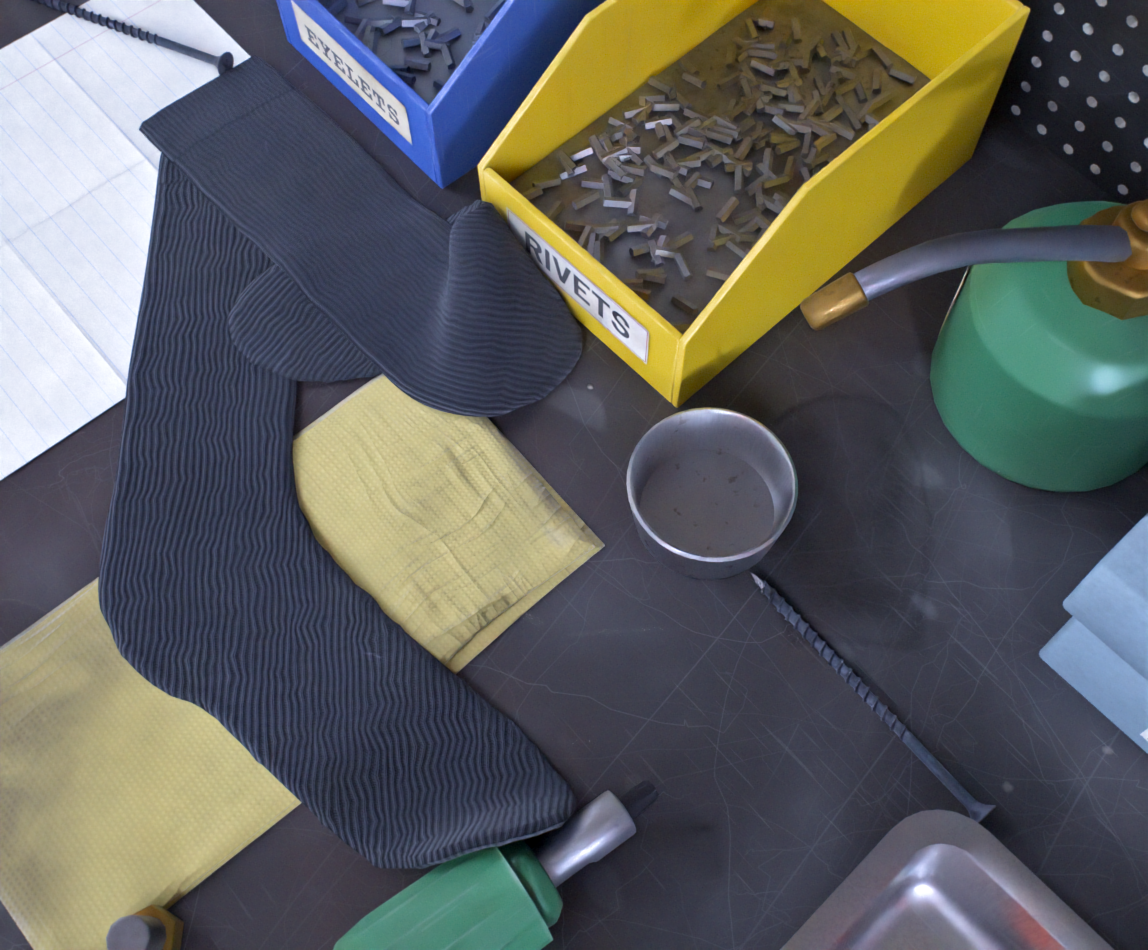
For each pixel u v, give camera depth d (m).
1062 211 0.405
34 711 0.397
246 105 0.501
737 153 0.465
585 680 0.404
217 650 0.403
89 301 0.467
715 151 0.463
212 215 0.480
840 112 0.473
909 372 0.456
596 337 0.462
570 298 0.457
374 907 0.374
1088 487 0.429
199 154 0.488
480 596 0.414
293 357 0.450
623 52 0.458
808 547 0.425
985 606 0.416
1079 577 0.421
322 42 0.493
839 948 0.352
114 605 0.409
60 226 0.482
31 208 0.485
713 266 0.444
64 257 0.475
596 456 0.440
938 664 0.407
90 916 0.370
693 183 0.458
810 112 0.472
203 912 0.373
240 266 0.469
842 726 0.398
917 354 0.459
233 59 0.515
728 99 0.479
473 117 0.473
